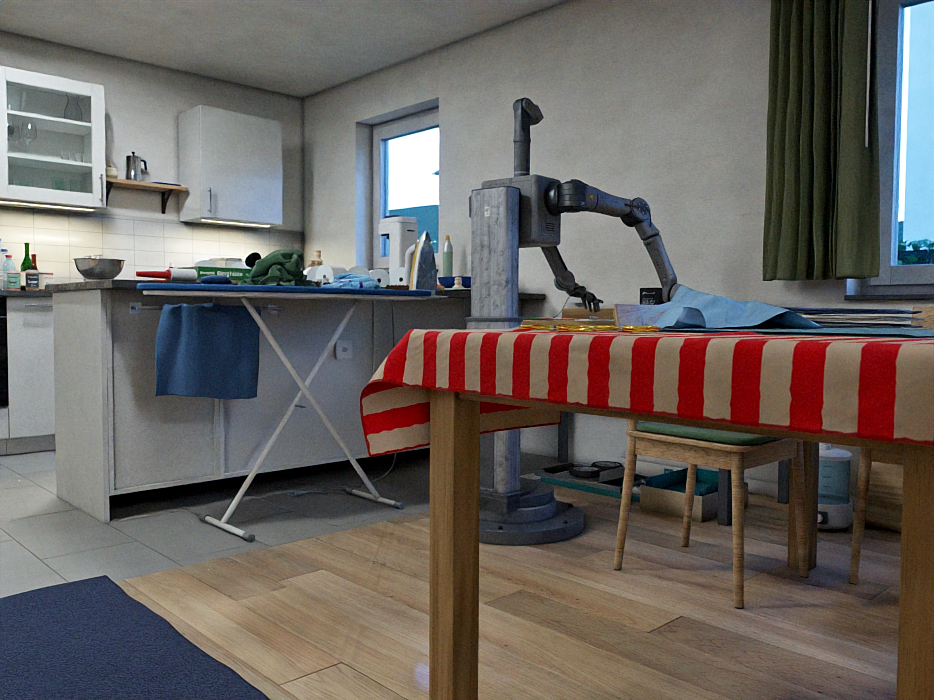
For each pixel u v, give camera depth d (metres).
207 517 2.896
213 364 2.893
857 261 2.935
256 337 3.016
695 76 3.603
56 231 4.853
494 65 4.533
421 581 2.286
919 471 0.818
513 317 2.711
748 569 2.408
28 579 2.283
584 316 4.056
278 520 2.951
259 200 5.426
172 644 1.815
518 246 2.748
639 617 2.020
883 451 2.230
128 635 1.866
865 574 2.369
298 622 1.975
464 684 1.385
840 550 2.611
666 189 3.730
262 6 4.228
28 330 4.253
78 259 3.108
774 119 3.176
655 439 2.274
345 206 5.658
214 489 3.462
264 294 2.691
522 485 2.858
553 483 3.597
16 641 1.838
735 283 3.489
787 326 1.762
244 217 5.353
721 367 0.936
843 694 1.616
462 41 4.722
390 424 1.401
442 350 1.303
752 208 3.421
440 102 4.881
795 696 1.605
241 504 3.192
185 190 5.237
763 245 3.238
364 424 1.396
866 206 2.942
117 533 2.764
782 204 3.143
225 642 1.853
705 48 3.562
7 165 4.359
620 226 3.927
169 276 2.915
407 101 5.115
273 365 3.370
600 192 2.791
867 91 2.913
